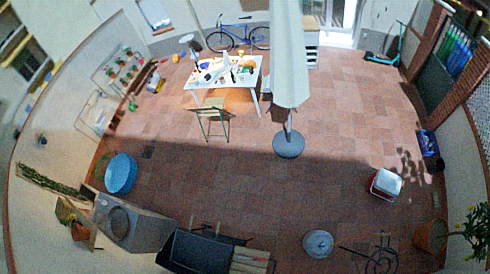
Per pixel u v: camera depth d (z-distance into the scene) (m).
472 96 0.872
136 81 4.220
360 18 2.506
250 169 2.381
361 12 2.375
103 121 3.031
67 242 0.697
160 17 3.359
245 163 2.437
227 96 3.116
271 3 0.832
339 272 1.508
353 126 2.357
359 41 2.985
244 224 2.046
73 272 0.452
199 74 2.462
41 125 1.685
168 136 2.966
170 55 4.544
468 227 0.480
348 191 1.959
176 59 4.066
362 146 2.184
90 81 2.757
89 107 2.875
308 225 1.886
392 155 2.001
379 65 2.854
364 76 2.776
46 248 0.429
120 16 2.959
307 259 1.689
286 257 1.755
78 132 2.652
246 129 2.696
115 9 2.874
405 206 1.627
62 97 2.109
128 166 2.847
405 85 2.494
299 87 1.362
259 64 2.298
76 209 1.037
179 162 2.658
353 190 1.947
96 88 2.972
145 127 3.231
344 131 2.353
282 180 2.221
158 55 4.565
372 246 1.544
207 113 2.406
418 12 1.594
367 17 2.391
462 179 1.054
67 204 1.012
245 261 1.184
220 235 1.834
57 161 2.118
